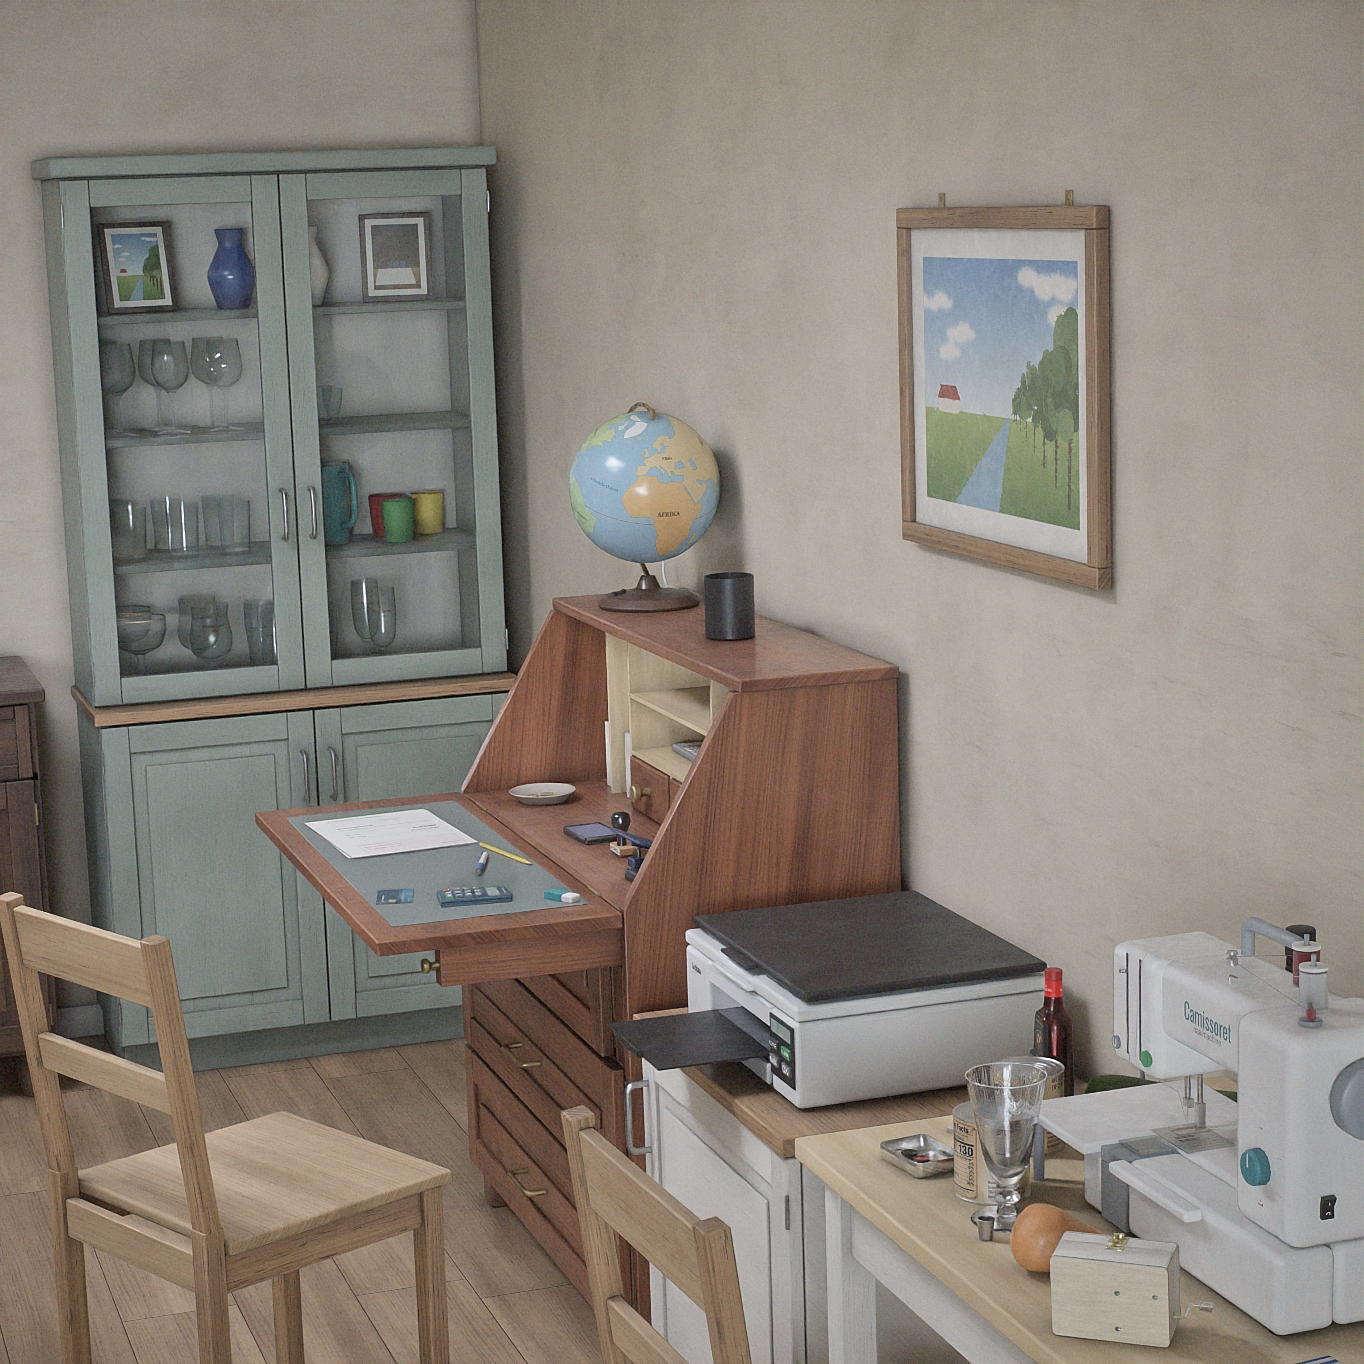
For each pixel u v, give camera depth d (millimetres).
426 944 4012
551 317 5804
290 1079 5862
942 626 4051
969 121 3821
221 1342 3688
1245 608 3232
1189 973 2752
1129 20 3373
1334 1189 2557
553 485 5895
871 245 4179
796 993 3607
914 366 4036
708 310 4887
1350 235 2959
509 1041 4750
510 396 6156
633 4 5132
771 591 4708
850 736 4176
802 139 4404
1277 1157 2563
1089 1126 2921
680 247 4999
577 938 4111
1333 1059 2536
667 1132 3995
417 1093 5744
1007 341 3739
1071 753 3690
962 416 3895
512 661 6328
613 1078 4161
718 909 4149
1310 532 3084
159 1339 4530
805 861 4183
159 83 5969
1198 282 3270
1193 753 3377
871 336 4209
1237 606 3249
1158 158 3335
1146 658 3470
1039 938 3830
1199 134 3239
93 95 5929
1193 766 3380
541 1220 4621
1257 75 3107
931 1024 3647
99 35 5915
